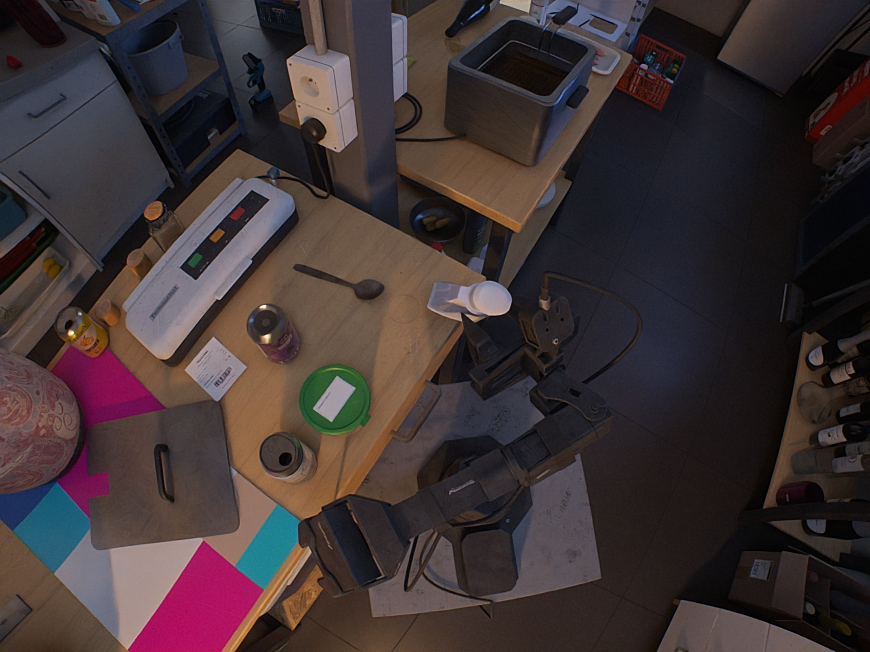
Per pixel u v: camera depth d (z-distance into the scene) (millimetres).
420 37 1182
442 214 1619
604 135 2303
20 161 1258
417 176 953
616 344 1783
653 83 2337
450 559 774
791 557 1155
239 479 670
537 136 863
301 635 1283
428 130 1002
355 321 797
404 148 975
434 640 1303
